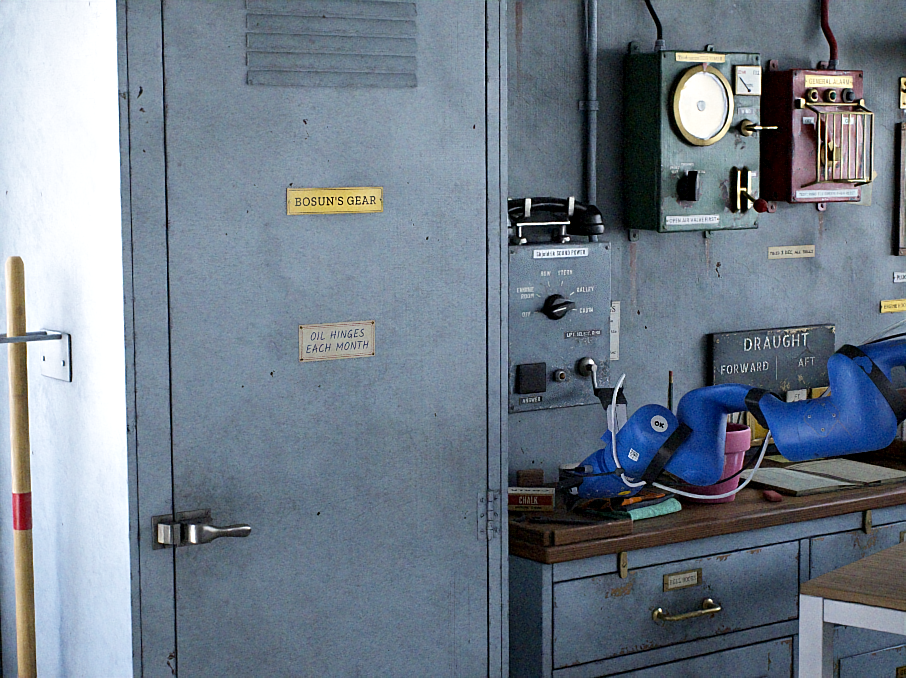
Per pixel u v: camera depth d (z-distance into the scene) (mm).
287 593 2436
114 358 2297
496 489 2623
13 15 2506
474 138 2550
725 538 2999
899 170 3763
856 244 3723
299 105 2385
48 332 2460
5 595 2677
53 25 2391
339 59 2410
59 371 2437
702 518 2975
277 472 2412
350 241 2447
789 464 3479
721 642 3013
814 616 2754
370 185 2458
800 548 3103
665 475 3367
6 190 2570
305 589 2451
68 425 2436
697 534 2937
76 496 2429
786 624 3098
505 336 2609
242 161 2344
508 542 2844
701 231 3476
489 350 2595
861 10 3676
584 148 3296
